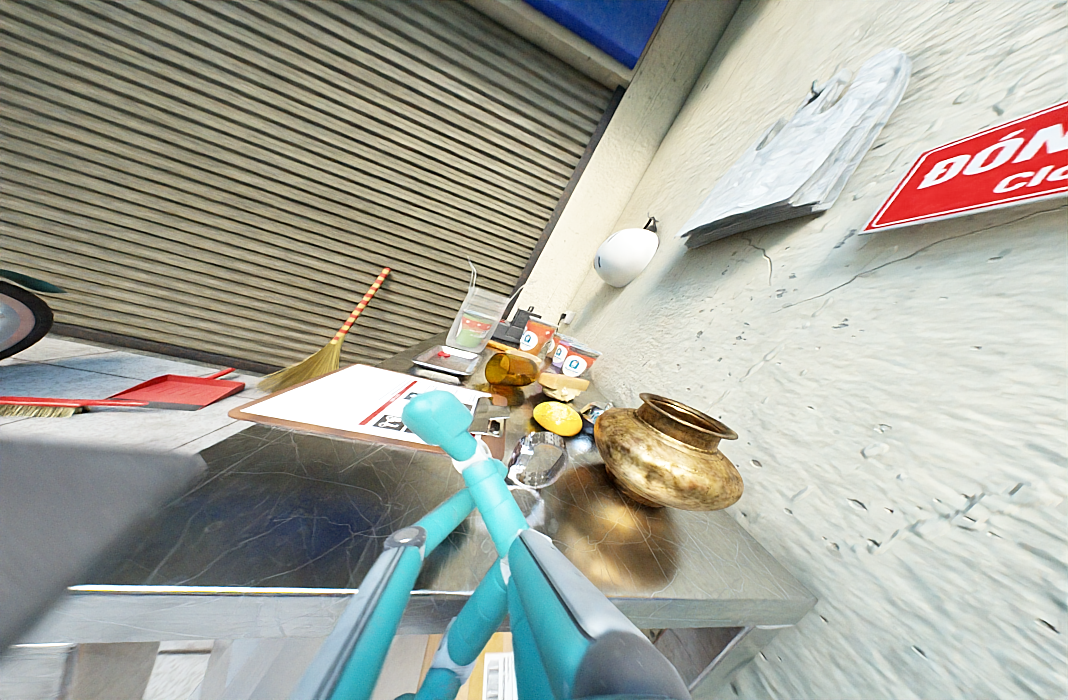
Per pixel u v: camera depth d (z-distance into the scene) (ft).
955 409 0.591
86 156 3.098
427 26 3.279
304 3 3.061
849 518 0.656
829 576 0.643
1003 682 0.431
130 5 2.820
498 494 0.305
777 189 1.142
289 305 3.928
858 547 0.624
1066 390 0.493
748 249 1.377
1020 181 0.606
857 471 0.680
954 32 0.958
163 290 3.644
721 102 2.598
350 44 3.231
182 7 2.887
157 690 1.218
